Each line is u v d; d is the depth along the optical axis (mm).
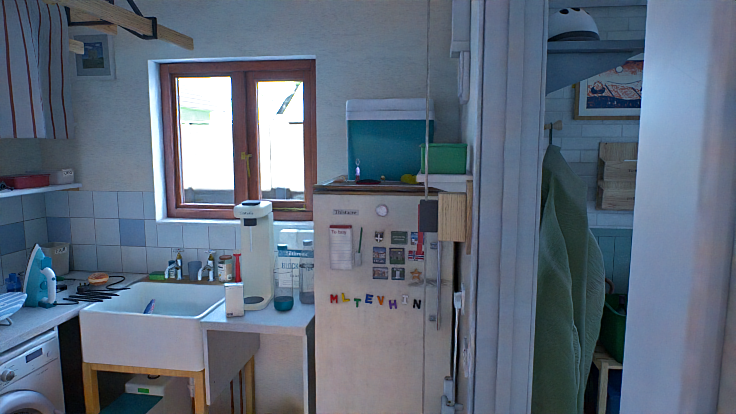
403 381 1851
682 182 161
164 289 2443
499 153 1043
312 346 1987
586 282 1292
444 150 1263
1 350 1716
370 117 1966
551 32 1287
